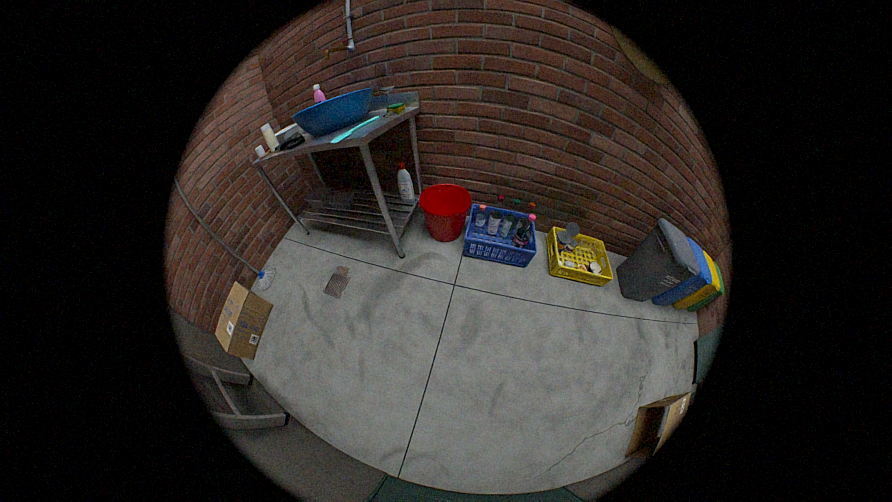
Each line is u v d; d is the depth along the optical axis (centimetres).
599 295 86.2
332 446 42.3
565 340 73.7
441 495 30.1
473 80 51.5
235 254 65.1
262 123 60.5
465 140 77.3
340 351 71.6
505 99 55.3
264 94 47.1
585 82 35.6
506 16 22.7
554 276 94.9
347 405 56.9
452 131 74.7
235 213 65.9
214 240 51.5
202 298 41.1
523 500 23.1
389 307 85.9
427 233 113.4
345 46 37.0
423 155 90.3
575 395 57.0
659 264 54.2
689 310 62.6
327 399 57.0
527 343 74.7
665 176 43.9
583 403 53.7
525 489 30.5
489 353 73.1
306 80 49.9
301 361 65.7
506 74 45.9
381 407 58.4
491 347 74.7
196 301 35.0
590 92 38.0
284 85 48.3
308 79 49.7
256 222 86.2
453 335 78.3
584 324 77.3
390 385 64.6
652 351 58.8
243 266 79.3
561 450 41.2
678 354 48.4
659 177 46.9
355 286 92.1
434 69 49.8
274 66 32.0
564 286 90.9
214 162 35.9
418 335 78.2
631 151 48.1
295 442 30.3
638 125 36.3
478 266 99.4
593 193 76.5
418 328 80.2
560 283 92.1
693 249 41.7
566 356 69.0
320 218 99.8
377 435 50.3
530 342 74.9
